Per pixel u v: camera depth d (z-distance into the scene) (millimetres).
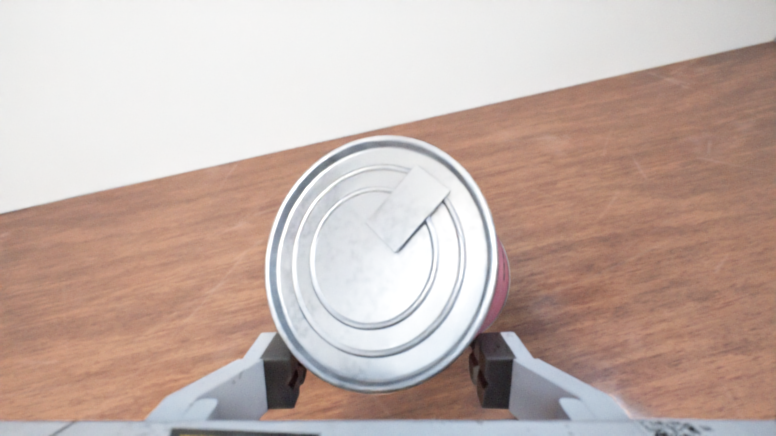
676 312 286
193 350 318
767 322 272
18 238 457
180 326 337
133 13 345
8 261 430
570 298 306
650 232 341
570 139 449
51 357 332
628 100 490
